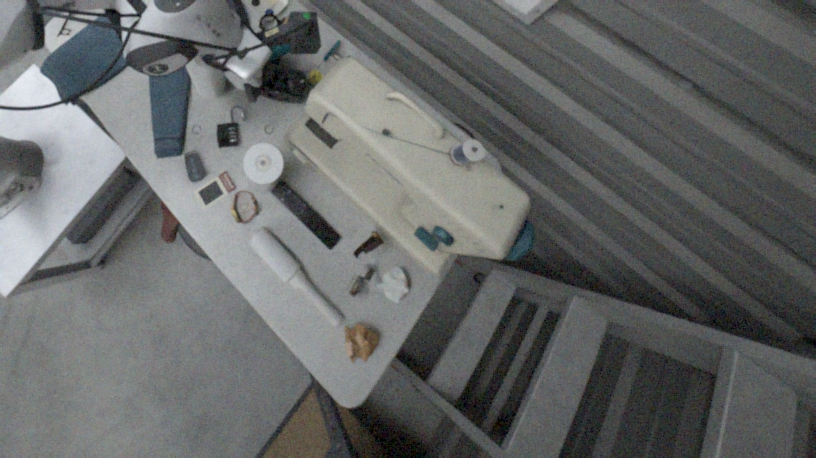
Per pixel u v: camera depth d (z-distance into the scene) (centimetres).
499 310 92.6
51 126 97.9
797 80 31.7
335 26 102.1
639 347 70.2
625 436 59.5
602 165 58.6
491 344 107.0
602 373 71.7
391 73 94.7
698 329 49.5
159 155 78.8
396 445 97.3
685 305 63.3
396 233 63.9
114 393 105.0
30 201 87.0
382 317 62.3
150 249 129.2
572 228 75.5
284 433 92.1
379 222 65.4
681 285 60.2
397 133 54.5
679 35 38.0
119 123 83.5
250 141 81.3
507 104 68.0
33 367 108.1
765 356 41.1
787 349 48.9
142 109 85.4
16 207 86.1
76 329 114.5
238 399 104.5
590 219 69.1
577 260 81.4
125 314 117.5
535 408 61.3
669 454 52.3
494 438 82.3
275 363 109.9
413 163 51.9
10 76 167.7
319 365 58.5
